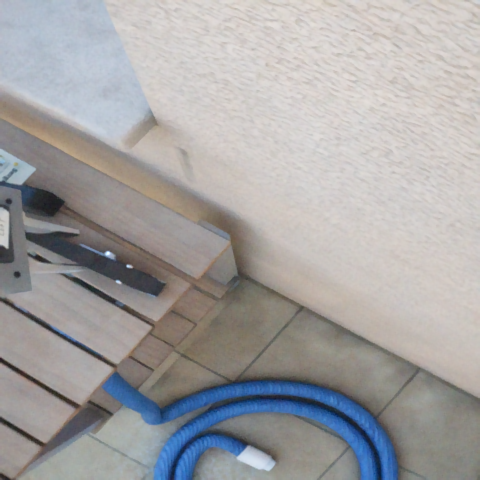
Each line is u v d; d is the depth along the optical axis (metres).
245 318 1.492
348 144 0.292
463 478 1.412
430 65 0.183
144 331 0.649
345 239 0.504
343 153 0.308
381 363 1.470
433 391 1.456
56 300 0.655
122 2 0.257
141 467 1.422
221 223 0.814
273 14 0.203
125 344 0.647
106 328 0.650
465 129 0.212
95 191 0.678
